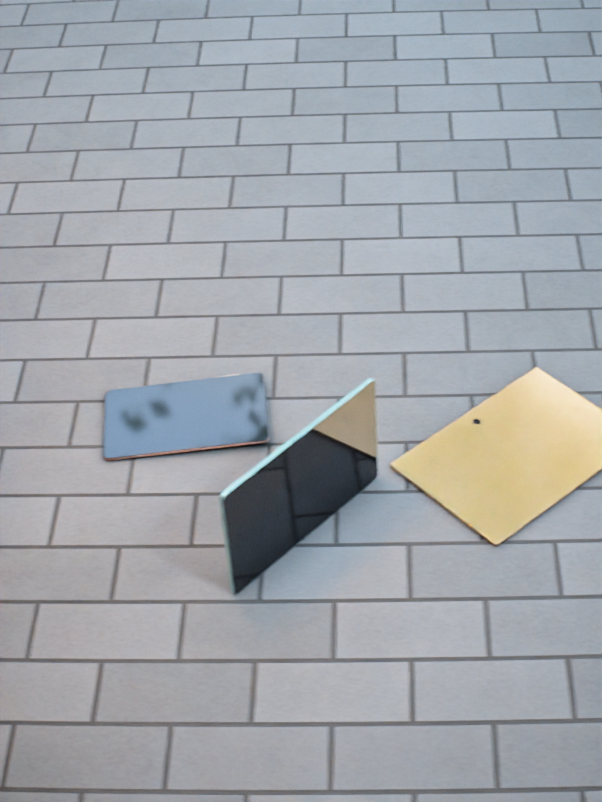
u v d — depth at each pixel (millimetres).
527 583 2055
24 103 3056
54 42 3237
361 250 2629
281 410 2339
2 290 2600
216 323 2503
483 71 3052
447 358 2408
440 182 2769
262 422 2294
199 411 2325
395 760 1855
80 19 3307
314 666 1971
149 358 2446
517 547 2105
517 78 3026
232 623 2032
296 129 2926
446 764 1846
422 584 2065
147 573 2106
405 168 2808
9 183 2843
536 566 2077
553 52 3096
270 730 1899
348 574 2085
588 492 2175
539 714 1893
